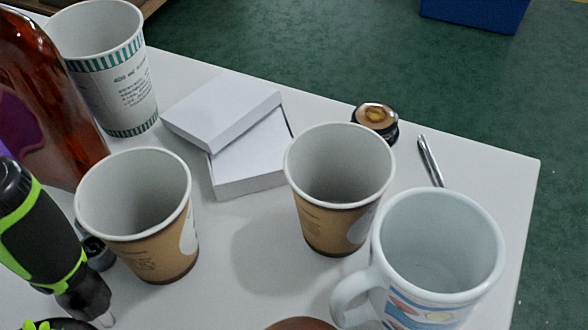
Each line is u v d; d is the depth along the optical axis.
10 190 0.222
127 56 0.412
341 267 0.385
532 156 1.546
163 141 0.479
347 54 1.908
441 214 0.332
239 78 0.491
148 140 0.480
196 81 0.536
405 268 0.375
